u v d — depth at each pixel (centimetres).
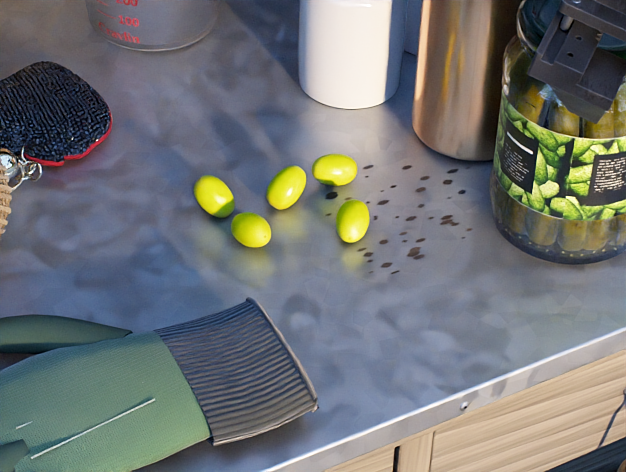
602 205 102.0
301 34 115.0
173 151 112.1
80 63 118.9
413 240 106.5
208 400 92.6
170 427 91.6
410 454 102.5
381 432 95.4
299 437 94.3
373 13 111.6
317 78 115.3
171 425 91.6
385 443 96.2
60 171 110.3
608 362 107.2
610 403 109.9
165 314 101.0
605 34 98.0
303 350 99.2
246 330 96.2
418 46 110.5
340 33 112.4
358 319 101.2
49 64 116.6
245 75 118.5
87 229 106.3
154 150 112.2
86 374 93.4
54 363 94.2
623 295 103.5
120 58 119.5
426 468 104.1
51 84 114.1
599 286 104.0
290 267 104.3
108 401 92.2
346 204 105.8
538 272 104.7
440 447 103.6
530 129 100.2
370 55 113.5
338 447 94.3
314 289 103.0
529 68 93.0
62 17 122.9
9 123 111.3
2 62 118.7
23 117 111.5
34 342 96.2
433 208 108.8
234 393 93.0
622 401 110.5
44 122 111.3
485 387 97.8
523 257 105.7
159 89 117.0
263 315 96.9
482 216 108.4
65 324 96.6
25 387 92.9
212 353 94.8
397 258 105.2
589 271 105.0
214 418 92.1
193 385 93.2
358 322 101.0
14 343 96.3
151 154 111.8
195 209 108.0
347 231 104.9
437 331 100.7
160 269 103.8
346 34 112.3
